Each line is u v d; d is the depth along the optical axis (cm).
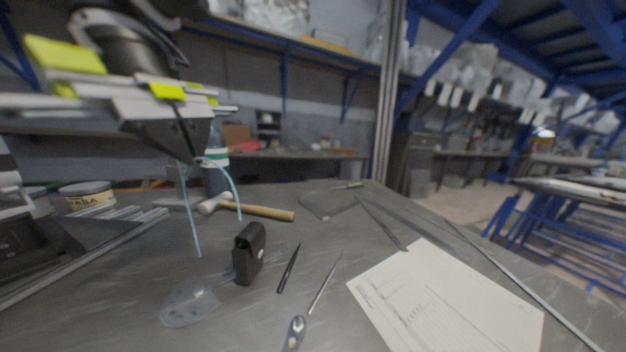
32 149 148.2
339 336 20.8
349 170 294.9
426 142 267.8
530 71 381.9
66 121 149.7
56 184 154.4
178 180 43.9
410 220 51.4
